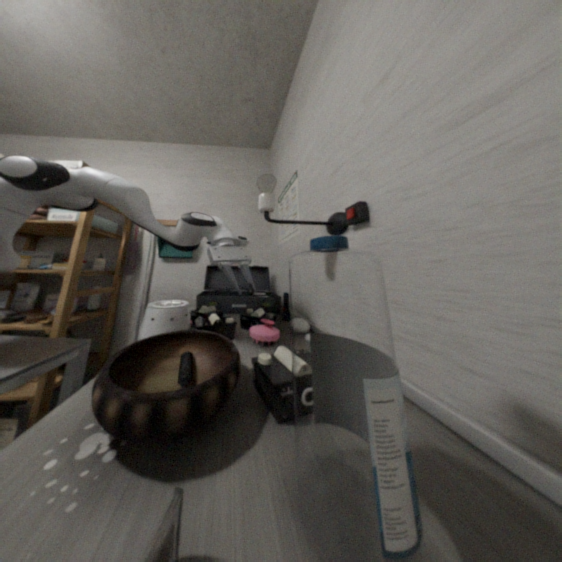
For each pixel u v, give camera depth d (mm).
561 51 146
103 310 969
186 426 157
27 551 106
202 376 267
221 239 474
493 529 119
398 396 110
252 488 139
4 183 387
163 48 754
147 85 906
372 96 349
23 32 711
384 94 320
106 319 973
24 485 138
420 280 246
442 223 223
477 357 187
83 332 1005
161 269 1107
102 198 451
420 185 252
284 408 202
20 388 666
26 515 121
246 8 635
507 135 173
